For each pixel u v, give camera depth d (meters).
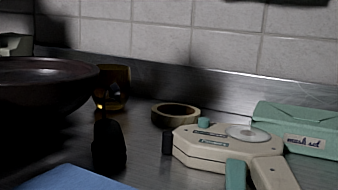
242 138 0.459
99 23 0.809
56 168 0.294
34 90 0.463
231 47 0.689
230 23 0.680
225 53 0.697
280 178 0.363
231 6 0.672
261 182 0.366
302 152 0.505
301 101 0.634
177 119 0.587
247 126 0.513
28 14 0.897
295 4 0.623
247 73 0.670
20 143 0.480
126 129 0.564
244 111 0.683
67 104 0.511
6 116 0.477
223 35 0.691
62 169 0.293
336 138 0.484
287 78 0.645
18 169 0.406
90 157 0.451
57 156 0.447
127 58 0.772
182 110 0.668
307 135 0.496
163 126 0.591
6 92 0.452
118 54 0.805
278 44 0.650
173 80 0.735
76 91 0.513
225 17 0.681
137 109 0.679
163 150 0.471
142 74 0.764
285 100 0.645
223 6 0.678
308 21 0.620
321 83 0.619
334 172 0.458
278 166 0.392
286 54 0.648
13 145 0.472
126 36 0.786
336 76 0.620
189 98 0.728
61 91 0.489
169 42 0.744
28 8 0.891
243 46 0.679
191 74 0.715
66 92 0.497
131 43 0.786
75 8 0.829
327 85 0.610
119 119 0.611
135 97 0.769
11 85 0.449
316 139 0.492
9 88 0.450
